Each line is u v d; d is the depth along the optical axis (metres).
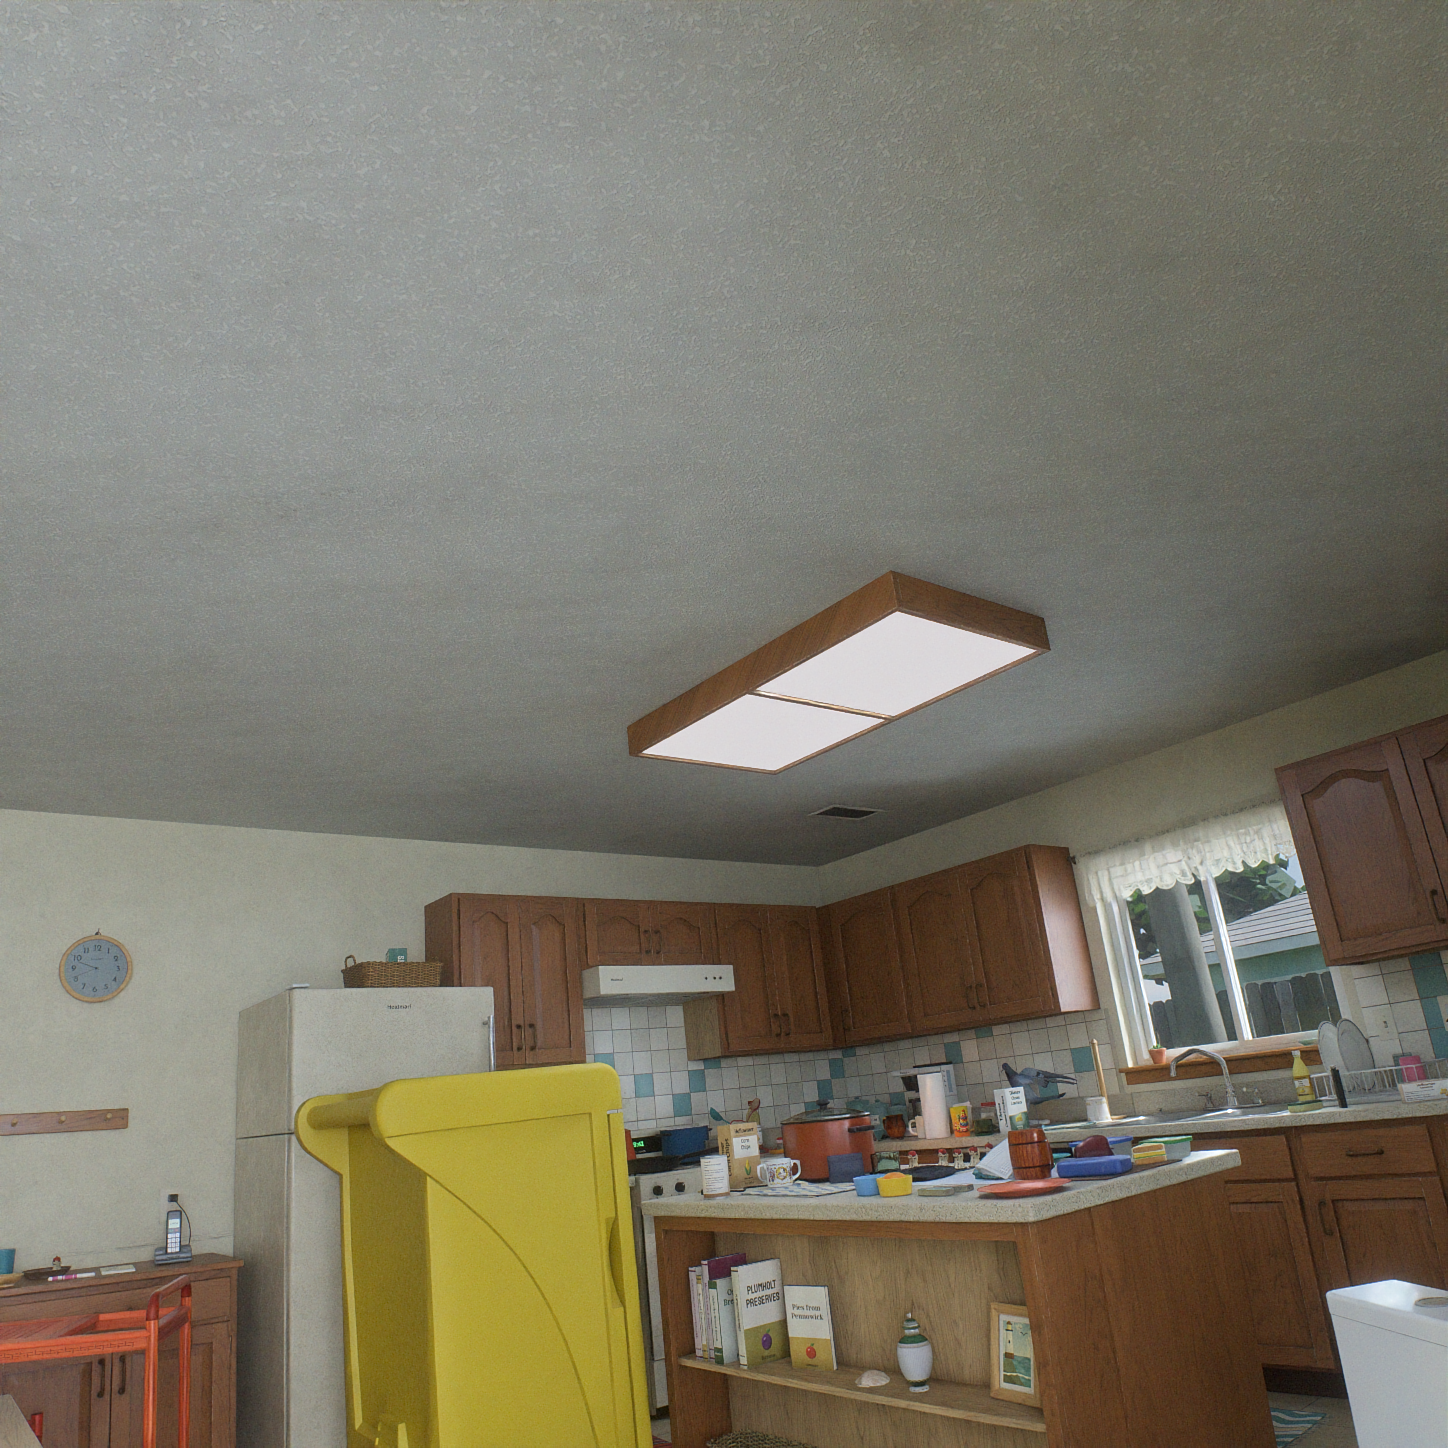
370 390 1.932
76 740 3.362
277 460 2.099
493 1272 2.665
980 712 4.004
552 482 2.279
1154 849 4.706
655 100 1.425
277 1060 3.705
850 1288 2.709
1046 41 1.390
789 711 3.488
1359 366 2.150
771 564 2.731
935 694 3.475
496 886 5.085
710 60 1.375
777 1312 2.857
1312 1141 3.456
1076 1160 2.414
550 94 1.399
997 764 4.698
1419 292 1.940
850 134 1.509
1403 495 2.698
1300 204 1.708
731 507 2.450
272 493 2.204
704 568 2.716
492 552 2.531
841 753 4.312
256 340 1.775
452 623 2.862
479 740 3.743
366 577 2.579
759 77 1.406
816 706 3.437
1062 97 1.477
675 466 2.270
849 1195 2.632
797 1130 3.185
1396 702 3.981
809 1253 2.841
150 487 2.133
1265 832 4.280
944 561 2.810
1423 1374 1.334
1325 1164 3.413
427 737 3.663
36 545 2.282
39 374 1.785
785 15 1.324
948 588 2.959
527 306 1.774
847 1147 3.110
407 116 1.405
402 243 1.615
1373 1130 3.313
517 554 2.552
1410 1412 1.361
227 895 4.327
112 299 1.647
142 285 1.628
